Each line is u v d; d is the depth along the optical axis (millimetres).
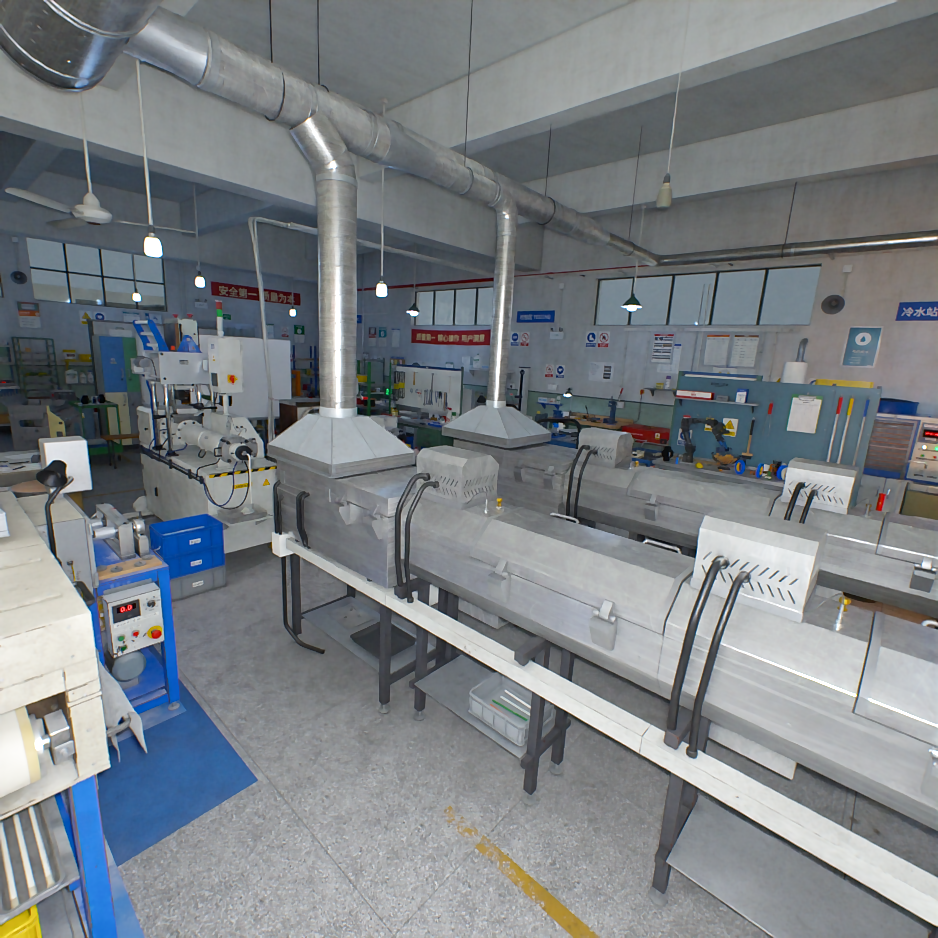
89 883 1187
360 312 12004
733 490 2729
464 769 2160
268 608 3394
